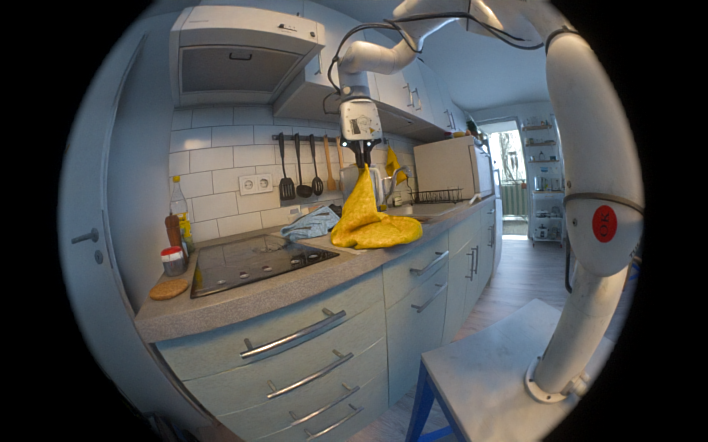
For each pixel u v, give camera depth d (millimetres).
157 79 399
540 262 1616
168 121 503
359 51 313
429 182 1402
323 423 335
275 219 861
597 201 52
